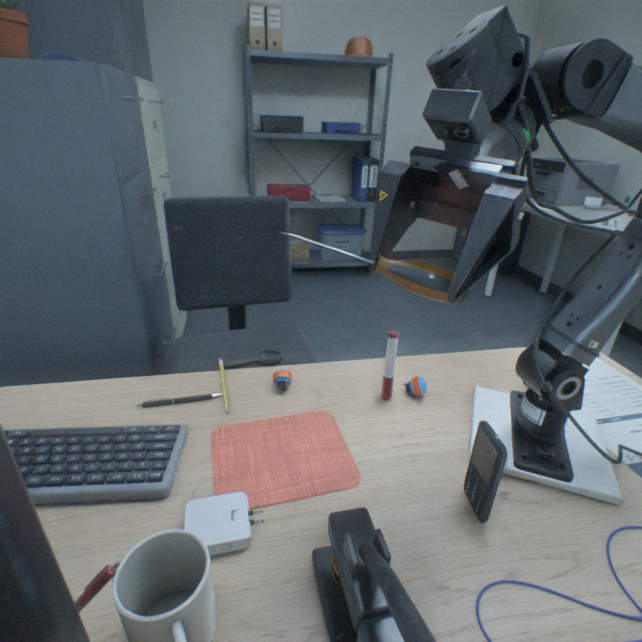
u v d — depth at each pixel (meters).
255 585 0.439
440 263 3.856
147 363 1.644
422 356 0.874
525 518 0.523
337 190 3.533
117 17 2.058
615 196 2.646
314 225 3.634
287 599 0.427
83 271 1.438
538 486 0.570
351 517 0.419
